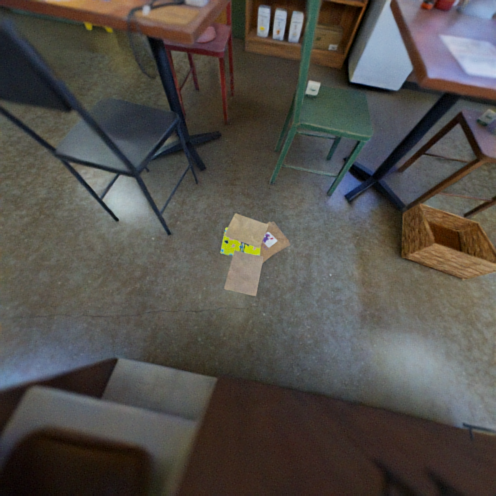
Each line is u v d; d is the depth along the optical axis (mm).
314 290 1015
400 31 726
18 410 410
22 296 905
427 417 816
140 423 414
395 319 981
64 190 1170
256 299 975
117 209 1140
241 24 2084
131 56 1875
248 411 481
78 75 1681
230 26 1274
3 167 1211
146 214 1139
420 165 1493
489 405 850
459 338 963
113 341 854
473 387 876
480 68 578
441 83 554
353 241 1160
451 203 1347
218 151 1404
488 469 449
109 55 1854
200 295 964
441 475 382
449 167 1507
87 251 1019
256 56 2049
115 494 358
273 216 1196
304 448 374
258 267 1045
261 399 579
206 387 720
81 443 384
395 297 1030
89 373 601
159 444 402
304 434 427
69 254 1006
